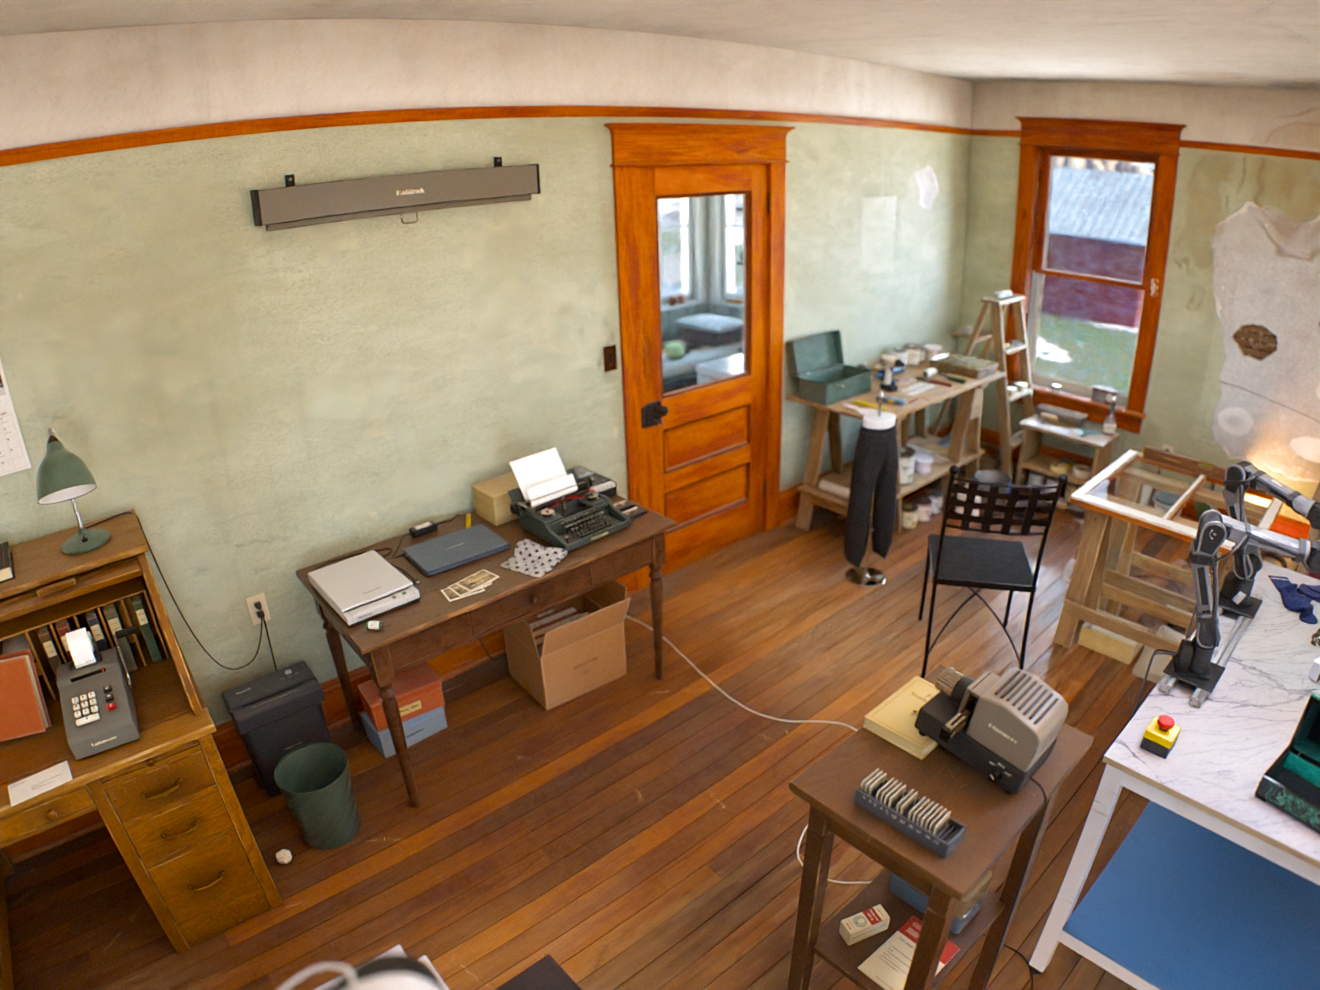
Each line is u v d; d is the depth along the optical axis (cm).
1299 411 383.5
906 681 325.8
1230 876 189.8
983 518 294.6
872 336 478.8
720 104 348.2
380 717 285.9
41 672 197.4
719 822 259.6
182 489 246.5
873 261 458.2
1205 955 168.7
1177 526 287.2
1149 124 398.2
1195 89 374.5
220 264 234.2
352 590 253.8
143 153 208.0
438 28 255.1
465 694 328.4
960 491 290.0
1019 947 204.8
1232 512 205.9
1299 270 362.6
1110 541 358.9
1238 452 418.4
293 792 234.8
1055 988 189.7
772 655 348.2
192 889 202.2
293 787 253.6
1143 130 404.1
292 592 283.7
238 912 216.4
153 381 230.7
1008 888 172.4
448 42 259.3
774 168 379.9
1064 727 157.3
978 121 485.1
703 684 331.0
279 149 234.8
